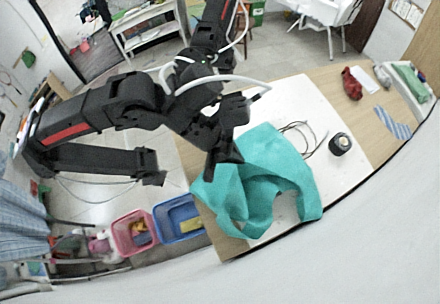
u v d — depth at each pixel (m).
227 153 0.292
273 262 0.273
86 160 0.244
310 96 0.594
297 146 0.518
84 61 2.267
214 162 0.291
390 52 1.509
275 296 0.150
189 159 0.506
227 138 0.323
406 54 0.804
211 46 0.348
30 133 0.106
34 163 0.126
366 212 0.244
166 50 2.026
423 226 0.083
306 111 0.567
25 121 0.627
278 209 0.450
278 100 0.584
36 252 0.151
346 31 2.071
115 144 1.485
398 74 0.658
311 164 0.497
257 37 2.093
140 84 0.186
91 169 0.261
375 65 0.660
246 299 0.170
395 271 0.071
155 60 1.948
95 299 0.236
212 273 0.364
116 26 1.183
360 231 0.193
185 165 0.499
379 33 1.483
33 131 0.110
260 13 1.989
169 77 0.213
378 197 0.268
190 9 1.553
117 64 2.006
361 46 1.984
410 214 0.124
